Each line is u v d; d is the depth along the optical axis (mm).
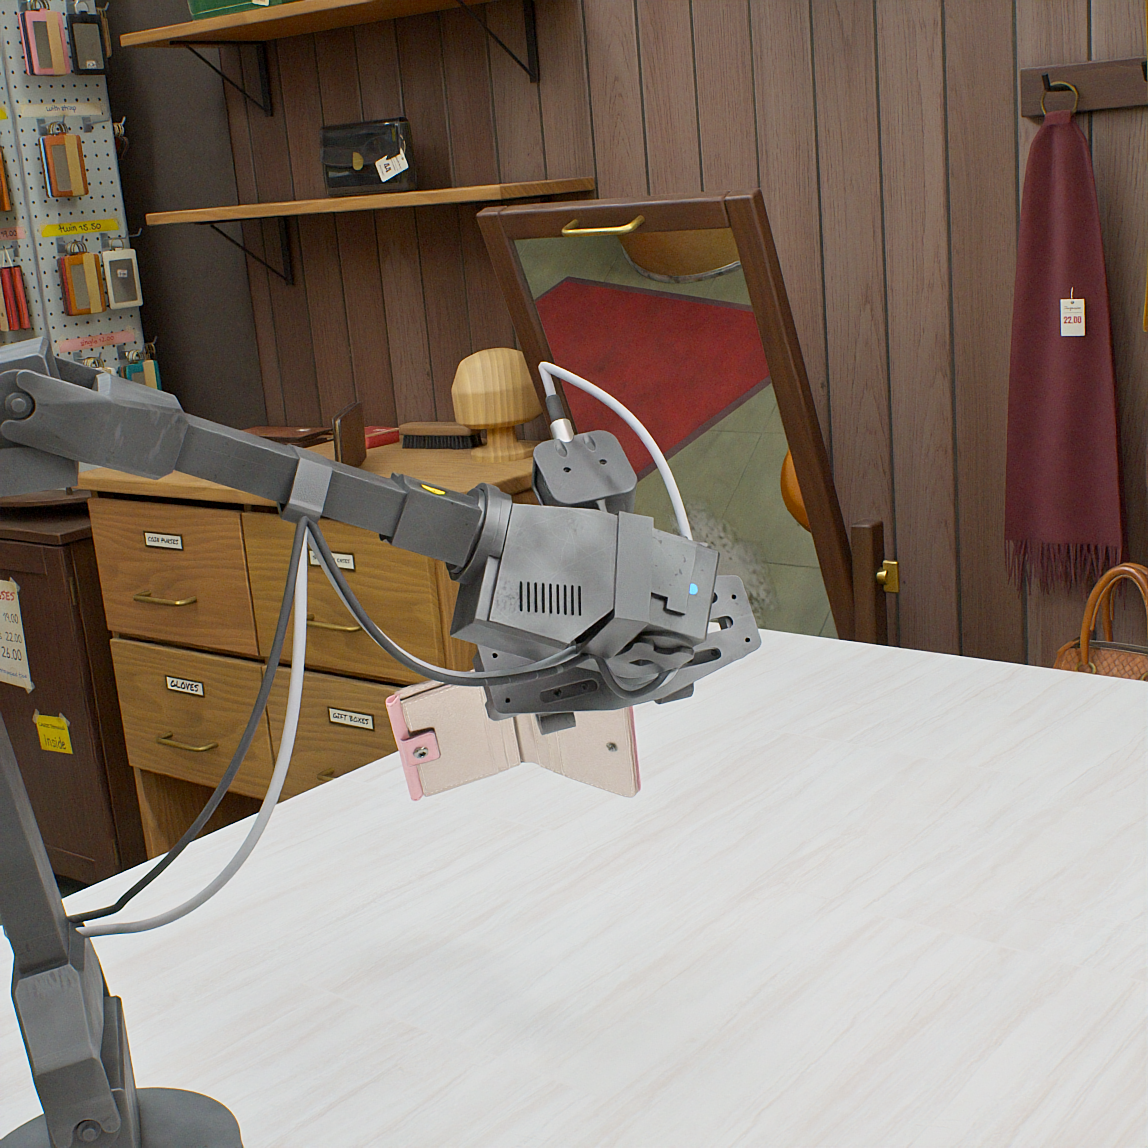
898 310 2281
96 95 3032
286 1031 1013
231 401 3199
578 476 849
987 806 1260
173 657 2767
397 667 2428
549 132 2577
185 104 3076
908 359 2290
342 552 2439
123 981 1097
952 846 1194
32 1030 684
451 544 707
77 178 2947
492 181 2672
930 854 1184
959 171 2179
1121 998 968
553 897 1168
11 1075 990
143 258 3260
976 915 1086
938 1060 919
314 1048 990
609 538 737
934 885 1135
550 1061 953
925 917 1089
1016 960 1023
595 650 758
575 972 1056
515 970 1066
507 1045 975
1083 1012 956
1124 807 1236
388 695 2455
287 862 1269
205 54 3010
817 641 1717
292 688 670
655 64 2429
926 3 2151
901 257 2260
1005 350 2199
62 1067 678
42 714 3117
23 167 2925
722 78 2365
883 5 2188
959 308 2225
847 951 1053
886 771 1347
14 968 713
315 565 2483
